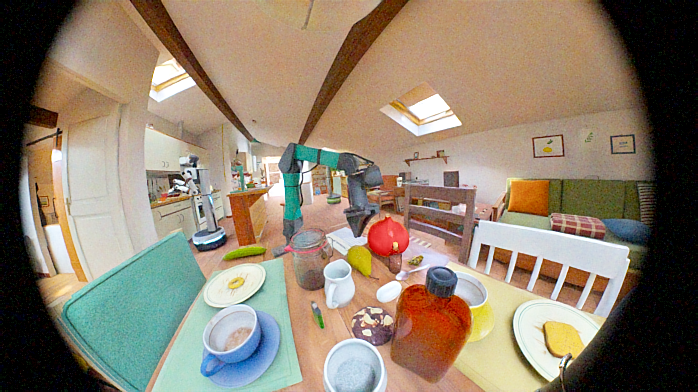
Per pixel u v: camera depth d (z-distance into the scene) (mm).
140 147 771
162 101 1343
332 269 301
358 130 2658
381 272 359
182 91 1488
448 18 516
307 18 234
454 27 553
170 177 1878
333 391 75
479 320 138
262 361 122
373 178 398
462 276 211
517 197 952
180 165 2085
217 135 3134
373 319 204
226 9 622
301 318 228
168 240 274
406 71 1085
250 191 1646
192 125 2402
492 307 155
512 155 1137
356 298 278
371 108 1847
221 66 1349
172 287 219
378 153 3722
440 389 70
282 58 1221
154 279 176
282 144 5374
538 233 180
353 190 412
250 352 121
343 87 1554
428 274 112
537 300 105
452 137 1876
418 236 1732
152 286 162
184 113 1929
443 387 71
